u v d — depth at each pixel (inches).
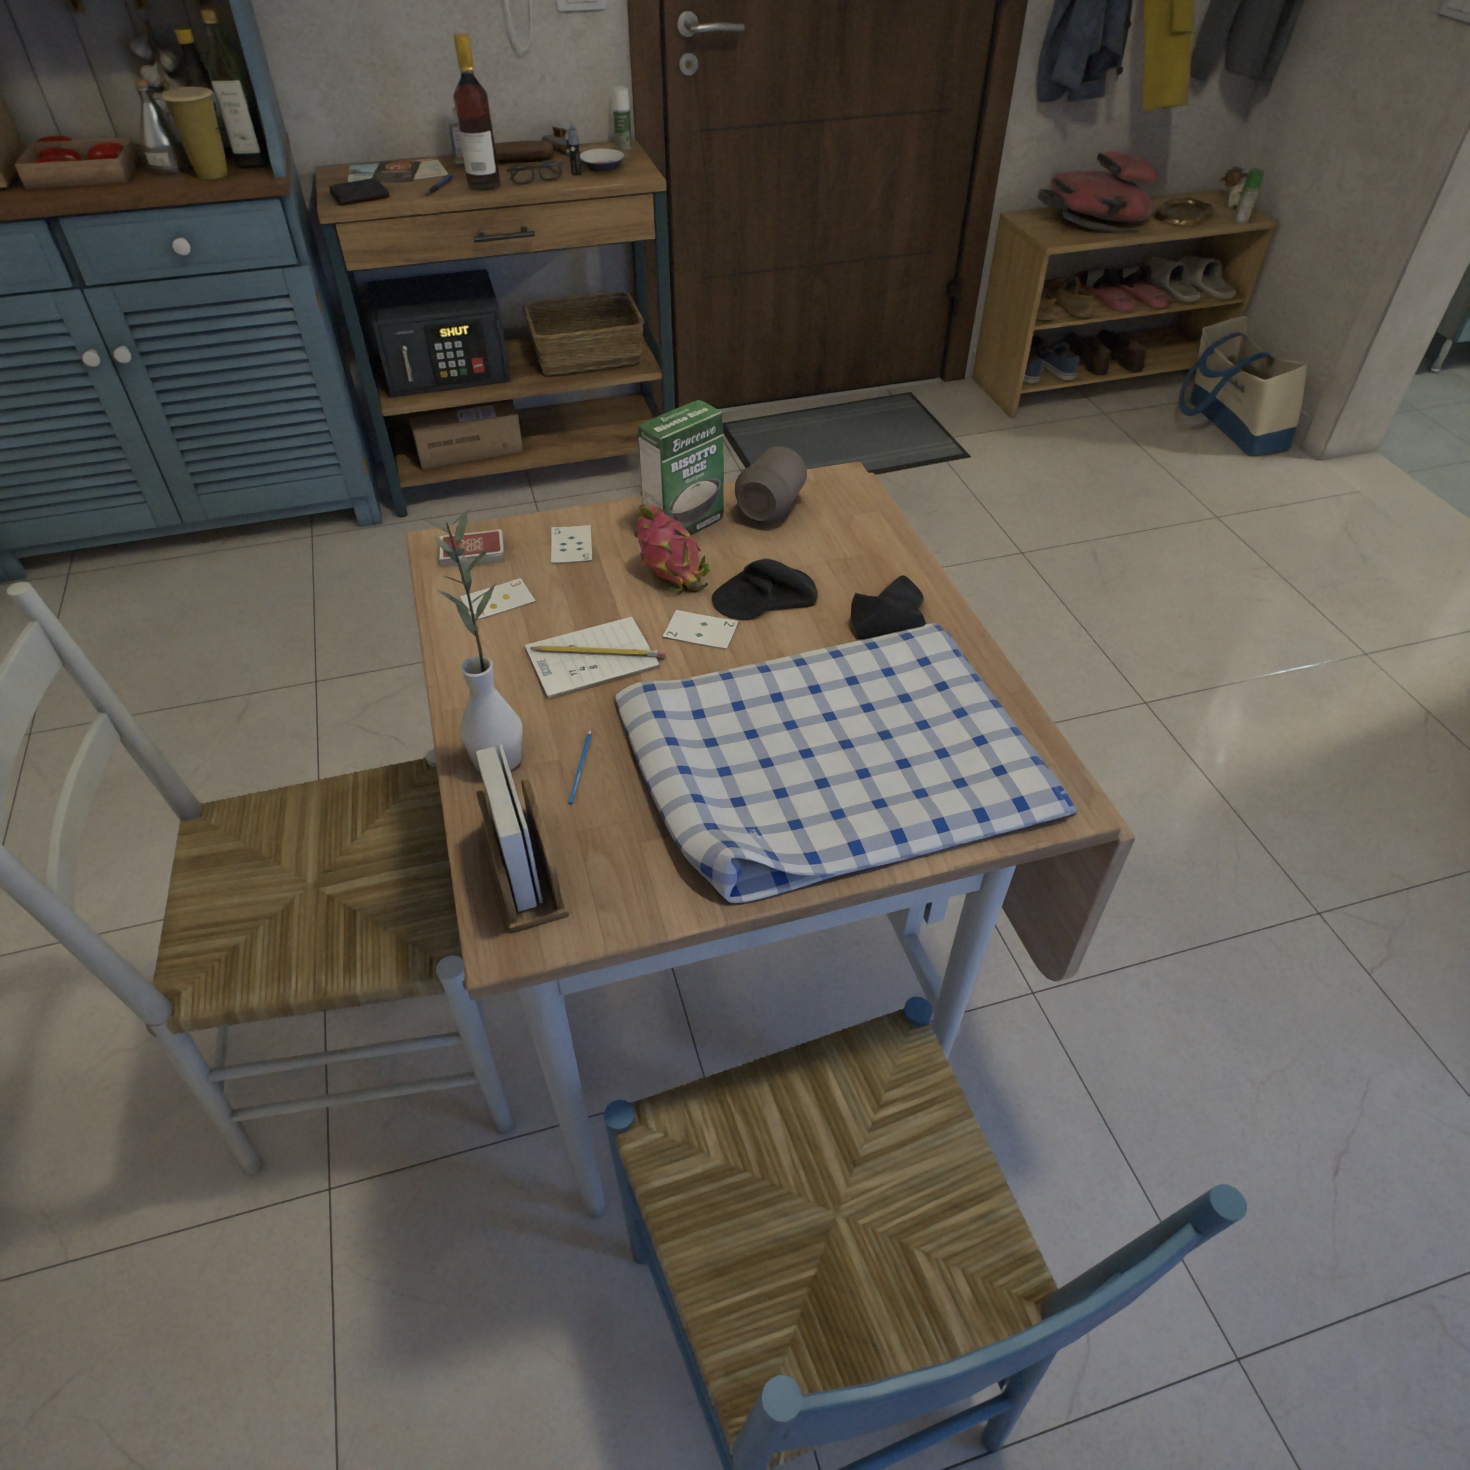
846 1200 46.39
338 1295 59.72
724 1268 44.05
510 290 113.44
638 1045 70.67
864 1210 45.97
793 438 125.93
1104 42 106.81
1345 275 115.18
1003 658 55.27
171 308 92.70
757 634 55.01
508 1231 62.22
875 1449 54.73
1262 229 121.80
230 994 52.92
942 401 133.10
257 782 87.04
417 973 53.80
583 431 118.97
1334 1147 66.10
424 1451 54.54
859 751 48.45
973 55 110.65
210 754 89.23
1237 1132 66.74
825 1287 43.71
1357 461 123.64
